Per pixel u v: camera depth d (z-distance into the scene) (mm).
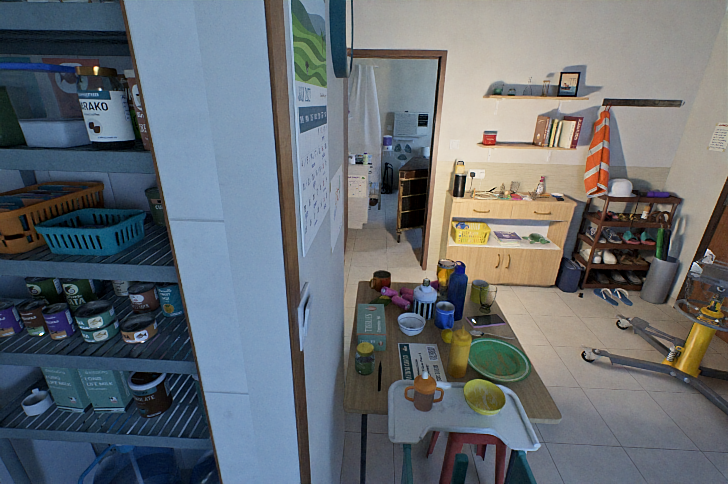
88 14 590
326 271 884
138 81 391
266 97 392
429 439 1738
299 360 567
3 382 1154
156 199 992
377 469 1656
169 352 911
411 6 2766
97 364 887
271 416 579
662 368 2208
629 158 3126
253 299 494
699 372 2181
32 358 889
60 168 695
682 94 2914
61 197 910
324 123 741
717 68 2734
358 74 5249
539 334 2659
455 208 3033
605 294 3217
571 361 2384
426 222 3438
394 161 6809
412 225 4406
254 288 487
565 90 2846
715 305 1953
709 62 2803
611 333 2689
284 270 476
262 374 546
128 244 874
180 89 392
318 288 768
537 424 1908
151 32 372
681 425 1920
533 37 2808
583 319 2858
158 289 1021
